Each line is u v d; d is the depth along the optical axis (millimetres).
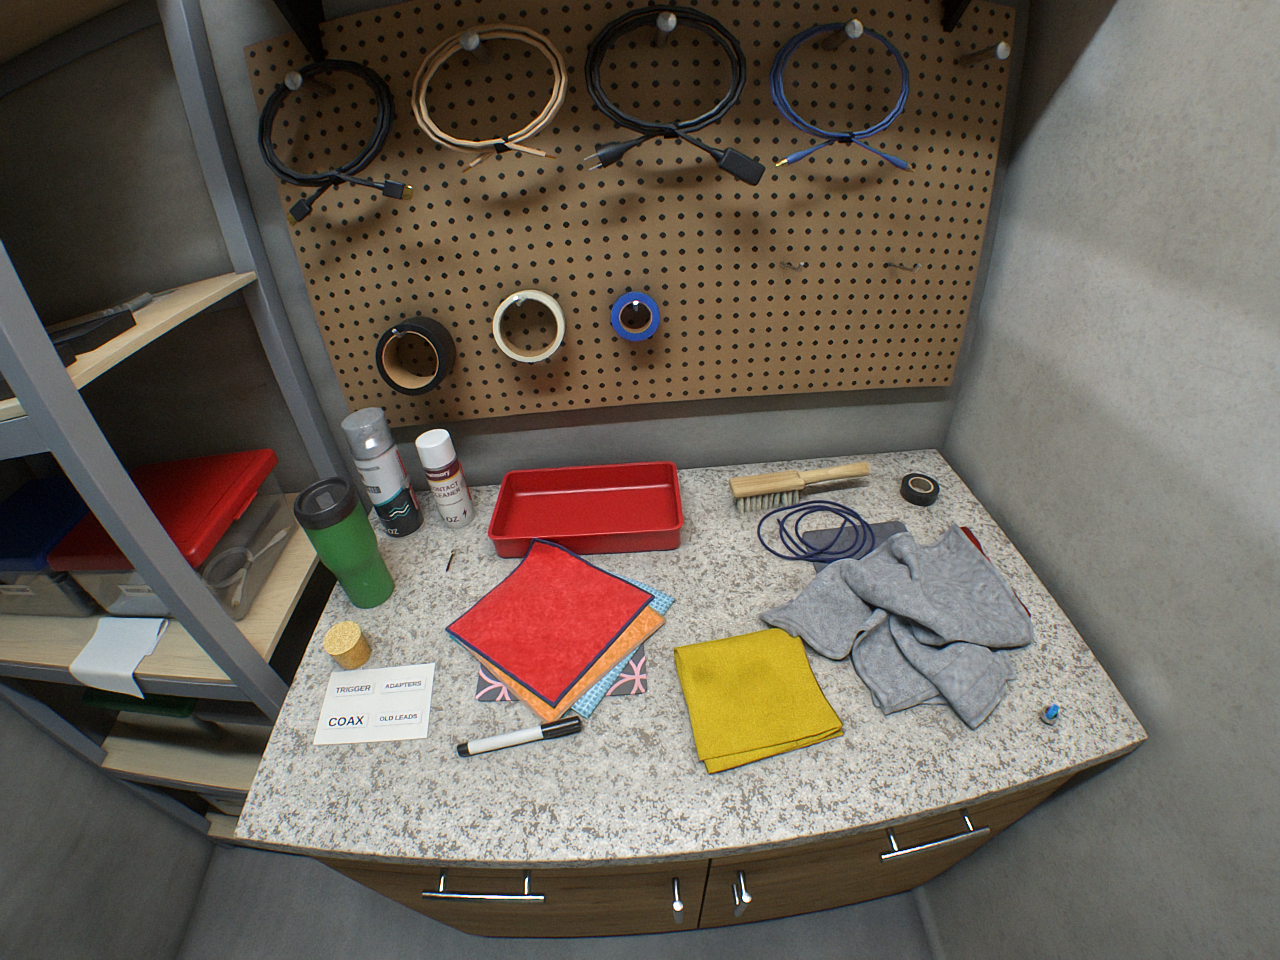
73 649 552
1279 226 273
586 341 716
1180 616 411
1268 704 303
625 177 591
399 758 487
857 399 824
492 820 437
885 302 704
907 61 511
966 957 729
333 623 636
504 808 447
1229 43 265
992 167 587
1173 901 361
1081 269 516
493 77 508
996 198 632
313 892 1003
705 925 879
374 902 1002
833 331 728
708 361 746
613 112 510
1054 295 570
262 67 459
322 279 626
